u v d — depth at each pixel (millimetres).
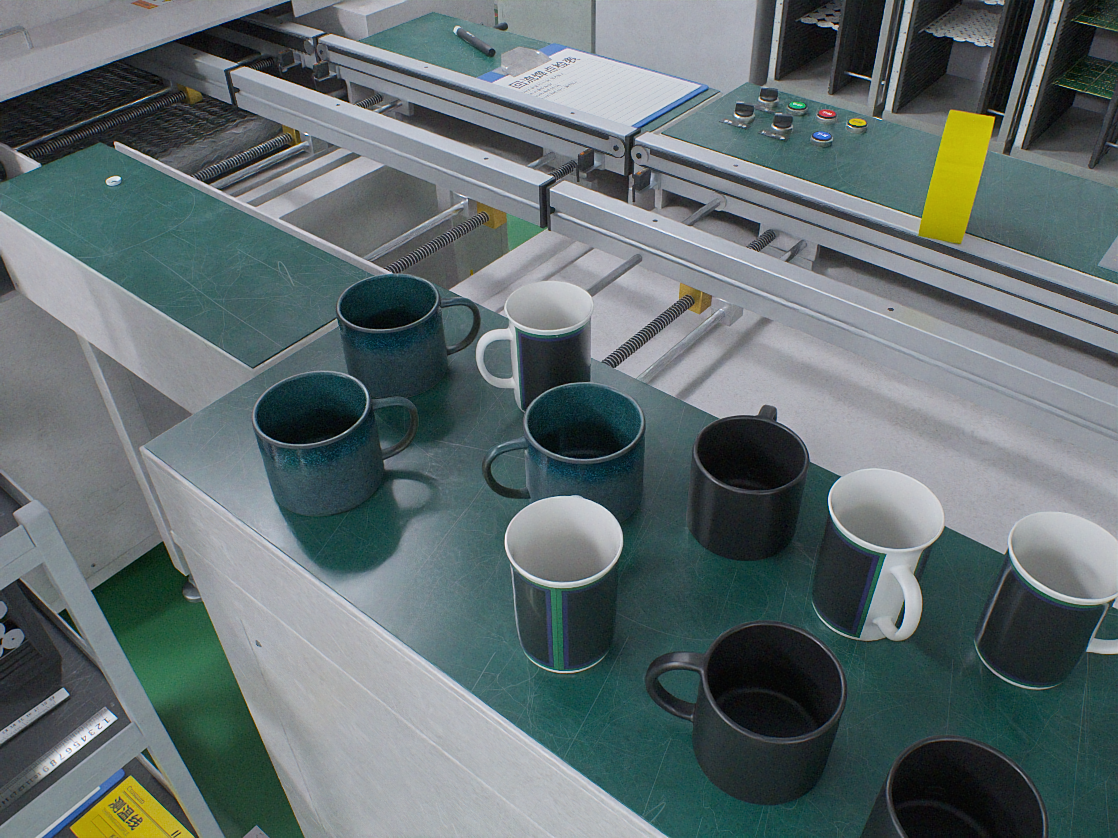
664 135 1328
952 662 673
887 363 1022
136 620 1831
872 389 1082
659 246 1144
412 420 807
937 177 1015
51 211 1248
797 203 1200
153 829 1306
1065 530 643
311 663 862
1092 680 658
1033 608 608
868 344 1025
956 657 676
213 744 1630
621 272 1148
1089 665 667
